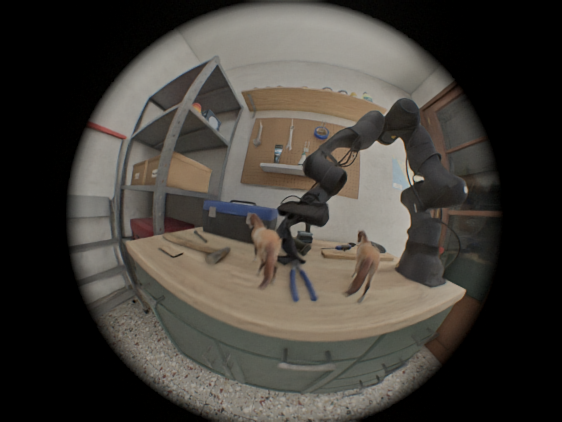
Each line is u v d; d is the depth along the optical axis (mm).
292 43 375
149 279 157
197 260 222
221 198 730
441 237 418
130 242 158
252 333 129
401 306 118
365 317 117
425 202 202
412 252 221
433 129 384
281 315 130
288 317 127
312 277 249
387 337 107
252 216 319
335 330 103
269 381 168
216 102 552
